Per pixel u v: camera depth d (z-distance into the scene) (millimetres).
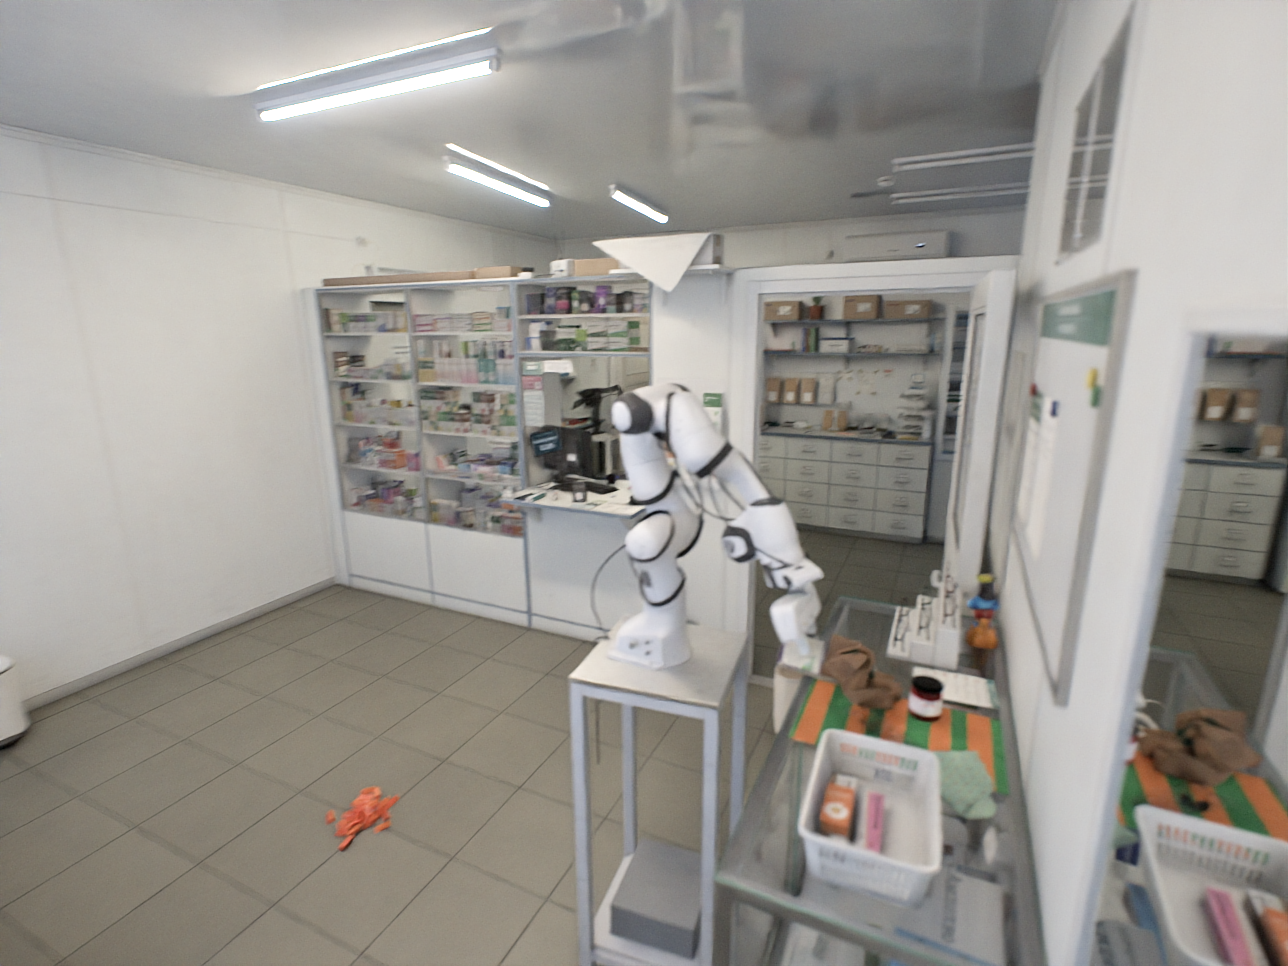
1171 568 542
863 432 5640
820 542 5619
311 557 4586
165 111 2765
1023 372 1977
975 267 2590
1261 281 455
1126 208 878
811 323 5995
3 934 2029
